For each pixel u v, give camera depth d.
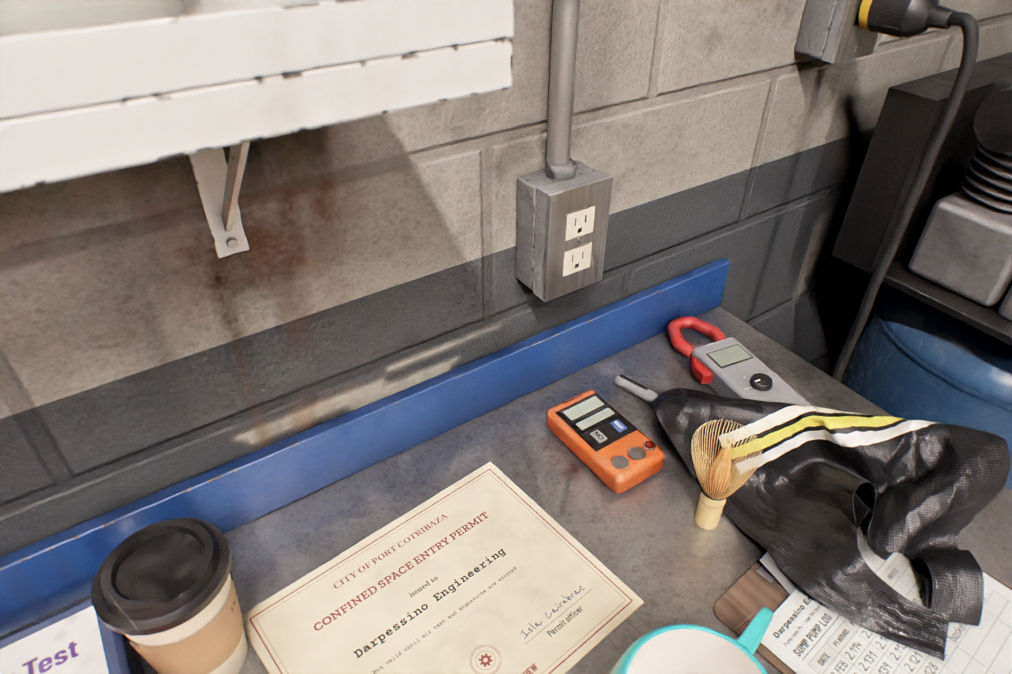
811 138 0.914
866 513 0.592
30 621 0.573
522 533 0.655
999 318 0.858
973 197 0.880
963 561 0.592
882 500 0.633
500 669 0.549
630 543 0.649
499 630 0.576
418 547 0.640
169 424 0.573
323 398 0.656
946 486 0.605
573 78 0.597
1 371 0.473
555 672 0.548
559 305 0.789
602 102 0.666
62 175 0.216
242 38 0.226
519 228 0.679
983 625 0.582
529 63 0.594
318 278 0.584
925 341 0.967
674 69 0.699
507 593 0.604
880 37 0.885
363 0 0.242
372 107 0.265
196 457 0.606
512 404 0.800
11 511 0.531
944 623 0.569
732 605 0.595
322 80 0.248
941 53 0.997
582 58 0.624
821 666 0.550
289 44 0.235
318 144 0.522
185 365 0.553
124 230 0.472
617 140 0.705
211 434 0.603
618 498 0.692
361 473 0.712
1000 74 0.879
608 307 0.831
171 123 0.227
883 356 1.035
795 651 0.560
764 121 0.834
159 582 0.462
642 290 0.870
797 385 0.835
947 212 0.869
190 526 0.493
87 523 0.567
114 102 0.215
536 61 0.597
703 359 0.825
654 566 0.629
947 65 1.026
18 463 0.515
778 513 0.662
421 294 0.660
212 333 0.552
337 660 0.553
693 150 0.784
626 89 0.675
